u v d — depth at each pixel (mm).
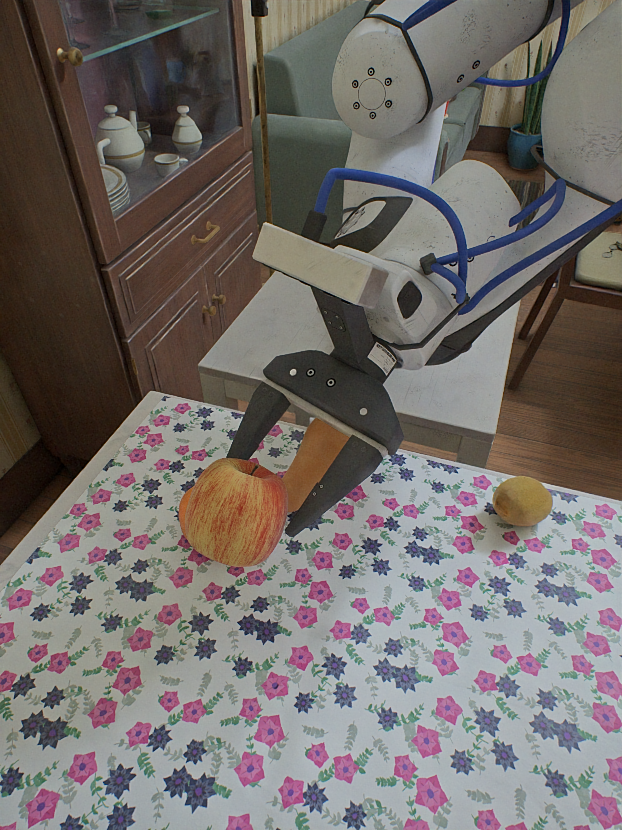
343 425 452
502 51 579
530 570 520
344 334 424
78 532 555
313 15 2997
